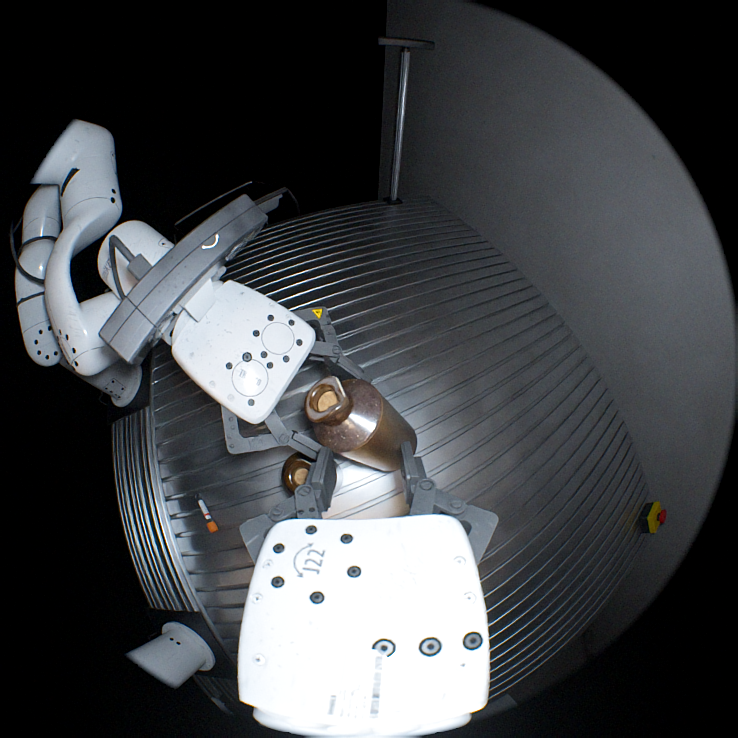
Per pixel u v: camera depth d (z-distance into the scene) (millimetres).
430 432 398
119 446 325
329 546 82
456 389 450
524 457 378
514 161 550
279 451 378
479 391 435
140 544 241
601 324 516
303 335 197
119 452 317
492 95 409
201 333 154
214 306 161
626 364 446
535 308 553
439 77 512
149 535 249
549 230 583
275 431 176
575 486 325
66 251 76
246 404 163
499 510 323
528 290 588
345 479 359
